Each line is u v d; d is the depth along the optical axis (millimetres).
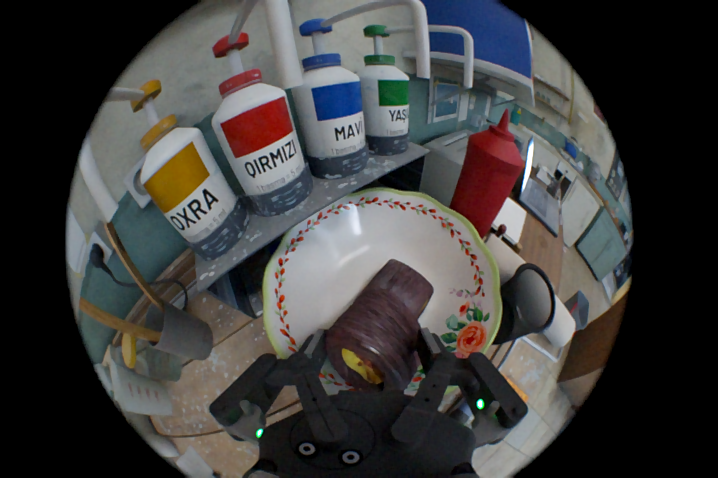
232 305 192
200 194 115
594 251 570
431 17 128
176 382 152
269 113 111
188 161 93
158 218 178
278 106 114
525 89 127
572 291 717
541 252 365
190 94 111
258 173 144
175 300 237
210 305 261
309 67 120
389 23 160
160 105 83
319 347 108
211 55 85
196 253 153
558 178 1037
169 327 136
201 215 123
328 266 263
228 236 155
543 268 332
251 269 302
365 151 202
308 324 196
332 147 180
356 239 282
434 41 196
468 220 213
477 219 201
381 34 109
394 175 351
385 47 213
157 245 194
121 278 134
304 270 238
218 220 141
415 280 200
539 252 367
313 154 195
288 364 88
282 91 114
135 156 94
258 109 102
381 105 180
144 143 56
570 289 742
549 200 476
